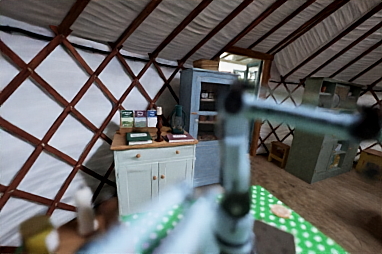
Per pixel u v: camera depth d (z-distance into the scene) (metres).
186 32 1.513
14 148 0.957
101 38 1.275
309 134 2.295
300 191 2.119
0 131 0.889
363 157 2.702
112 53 1.377
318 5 1.728
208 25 1.482
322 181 2.415
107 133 1.534
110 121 1.542
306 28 2.087
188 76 1.662
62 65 1.123
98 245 0.348
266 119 0.339
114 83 1.499
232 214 0.388
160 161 1.332
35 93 1.016
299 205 1.837
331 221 1.614
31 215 1.091
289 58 2.587
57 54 1.084
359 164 2.755
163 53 1.774
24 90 0.964
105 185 1.614
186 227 0.145
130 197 1.314
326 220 1.624
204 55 2.029
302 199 1.951
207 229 0.239
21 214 1.035
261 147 3.283
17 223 1.017
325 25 1.927
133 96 1.695
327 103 0.267
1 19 0.823
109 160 1.615
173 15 1.264
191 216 0.163
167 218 0.607
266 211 0.681
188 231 0.141
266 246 0.504
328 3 1.701
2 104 0.850
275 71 2.910
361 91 2.901
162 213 0.169
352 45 1.999
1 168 0.917
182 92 1.864
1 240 0.952
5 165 0.932
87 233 0.468
